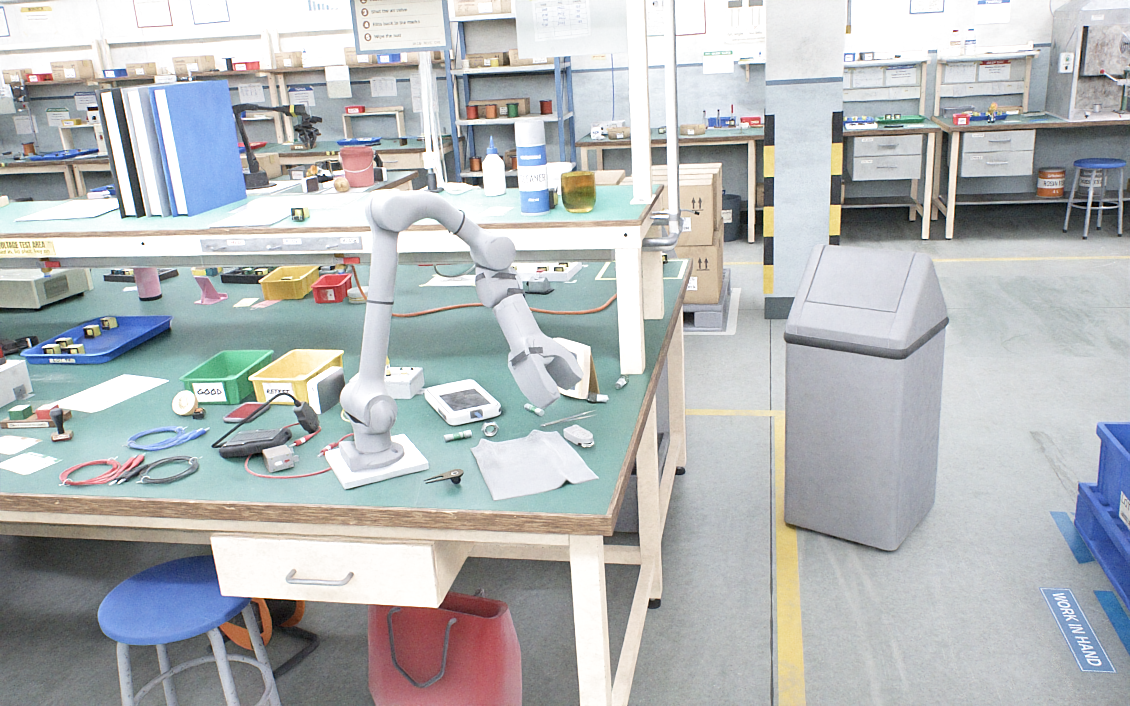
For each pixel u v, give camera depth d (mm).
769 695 2247
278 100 7808
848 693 2238
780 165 4790
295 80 7729
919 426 2796
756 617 2542
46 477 1818
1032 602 2536
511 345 1826
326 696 2336
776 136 4750
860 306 2685
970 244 6357
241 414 2045
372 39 2271
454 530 1675
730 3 6951
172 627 1835
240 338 2620
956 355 4359
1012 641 2386
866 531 2813
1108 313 4804
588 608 1669
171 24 7767
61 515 1824
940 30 6764
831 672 2313
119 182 2442
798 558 2806
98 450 1929
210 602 1913
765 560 2806
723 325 4994
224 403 2138
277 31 7592
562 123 6988
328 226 2189
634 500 2965
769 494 3193
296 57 7494
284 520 1661
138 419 2080
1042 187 6722
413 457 1771
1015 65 6708
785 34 4595
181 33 7779
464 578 2807
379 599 1725
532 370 1789
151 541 2855
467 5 6929
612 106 7337
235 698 1925
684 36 7084
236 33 7660
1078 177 6903
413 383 2114
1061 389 3907
